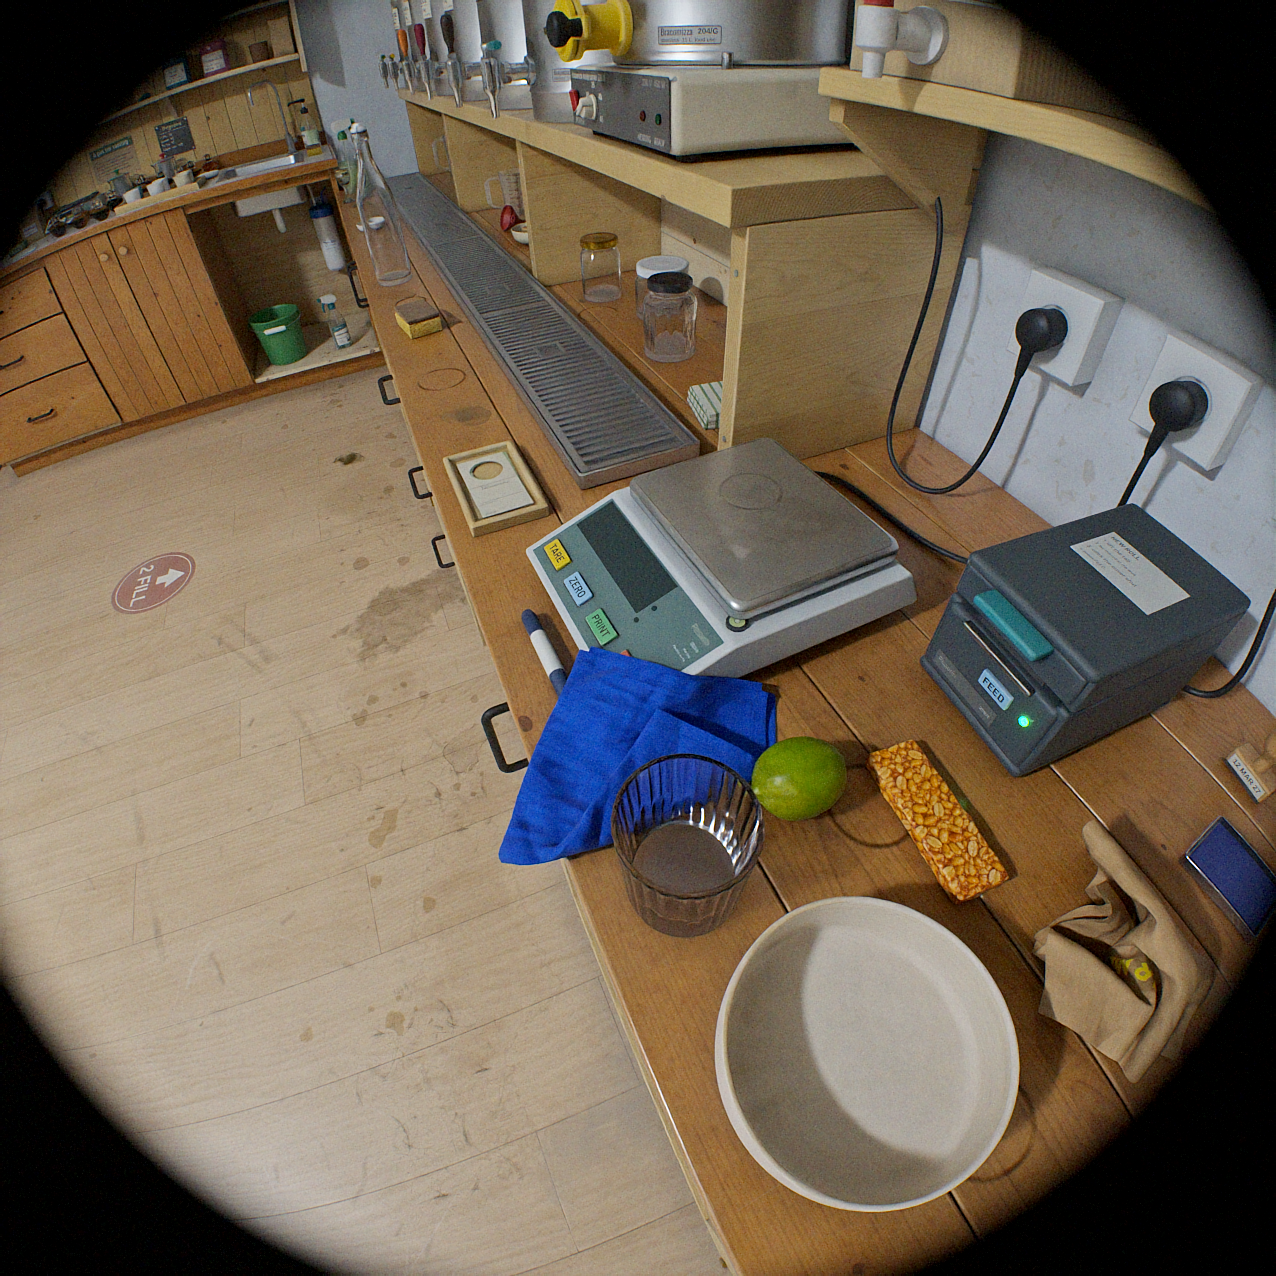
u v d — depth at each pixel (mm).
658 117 552
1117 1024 289
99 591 1874
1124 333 513
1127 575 409
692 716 487
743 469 594
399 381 958
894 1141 300
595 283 1217
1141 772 448
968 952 325
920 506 684
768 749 436
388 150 2667
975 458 733
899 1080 321
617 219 1179
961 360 703
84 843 1276
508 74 816
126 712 1532
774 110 561
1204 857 387
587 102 663
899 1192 274
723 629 485
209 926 1155
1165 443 512
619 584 547
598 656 504
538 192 1091
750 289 573
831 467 742
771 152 617
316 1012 1048
